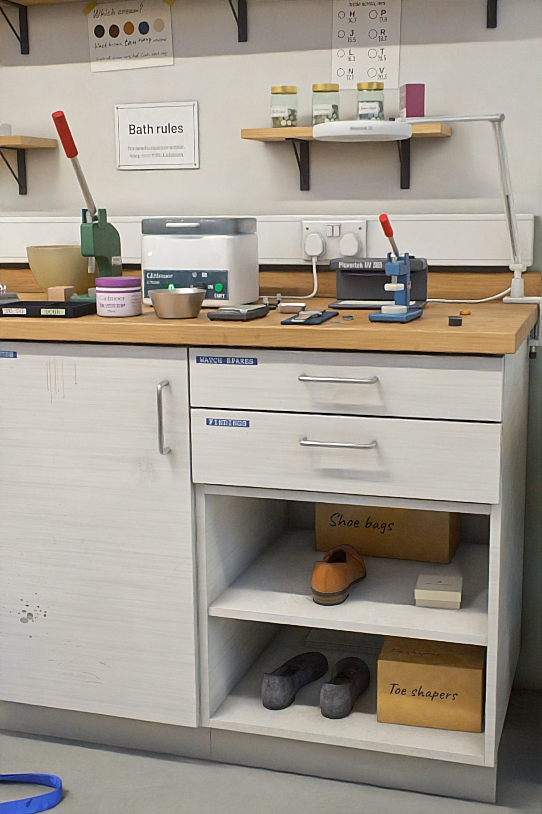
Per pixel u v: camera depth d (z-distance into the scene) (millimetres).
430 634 1961
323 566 2074
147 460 2044
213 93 2477
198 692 2115
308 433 1938
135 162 2558
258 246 2464
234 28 2436
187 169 2527
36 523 2141
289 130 2287
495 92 2293
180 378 1994
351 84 2378
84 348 2042
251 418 1966
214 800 2050
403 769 2074
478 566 2300
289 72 2416
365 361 1883
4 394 2111
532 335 2282
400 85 2349
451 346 1813
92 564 2119
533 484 2415
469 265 2332
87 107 2575
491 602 1912
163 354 1995
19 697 2227
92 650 2154
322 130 1879
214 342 1939
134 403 2031
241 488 2017
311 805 2030
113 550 2100
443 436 1865
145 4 2486
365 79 2367
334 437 1925
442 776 2052
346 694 2117
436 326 1872
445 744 2014
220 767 2170
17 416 2111
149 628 2106
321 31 2379
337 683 2258
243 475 1990
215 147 2498
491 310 2133
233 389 1966
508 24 2262
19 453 2125
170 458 2028
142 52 2508
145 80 2520
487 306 2214
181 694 2111
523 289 2272
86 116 2579
